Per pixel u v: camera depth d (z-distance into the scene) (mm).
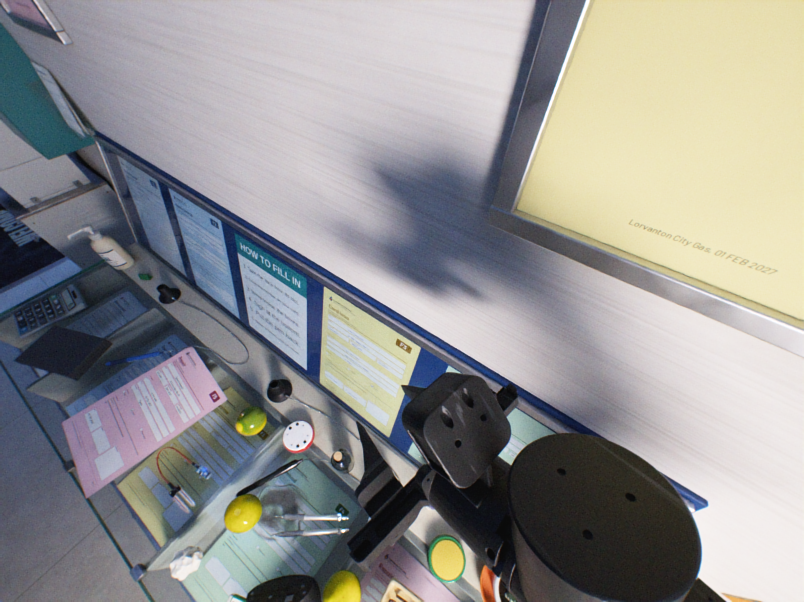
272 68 293
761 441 244
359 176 321
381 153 282
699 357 228
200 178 606
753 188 148
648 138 159
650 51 138
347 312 540
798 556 305
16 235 2347
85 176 1193
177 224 795
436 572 534
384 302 482
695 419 269
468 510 183
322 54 250
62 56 616
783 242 154
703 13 123
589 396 334
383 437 667
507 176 210
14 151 1025
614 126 164
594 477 125
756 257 164
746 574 381
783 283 165
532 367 362
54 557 1214
